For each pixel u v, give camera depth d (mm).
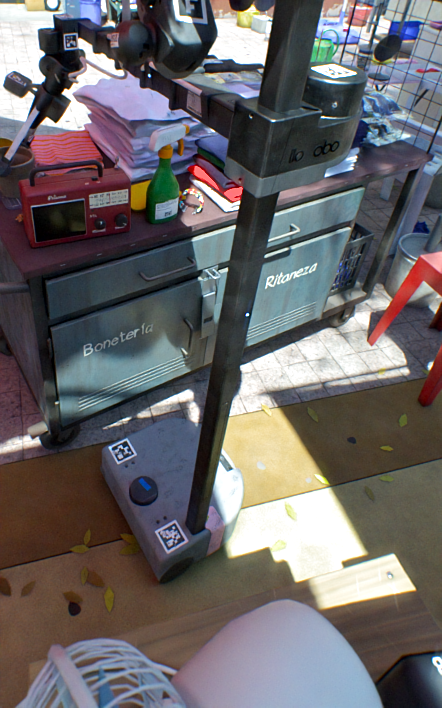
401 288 1808
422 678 338
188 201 1296
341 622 540
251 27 5916
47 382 1289
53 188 1039
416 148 1615
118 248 1131
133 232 1173
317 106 614
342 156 658
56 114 1110
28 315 1201
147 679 329
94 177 1070
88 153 1431
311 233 1505
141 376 1457
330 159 642
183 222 1217
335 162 652
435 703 331
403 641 532
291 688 283
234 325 786
